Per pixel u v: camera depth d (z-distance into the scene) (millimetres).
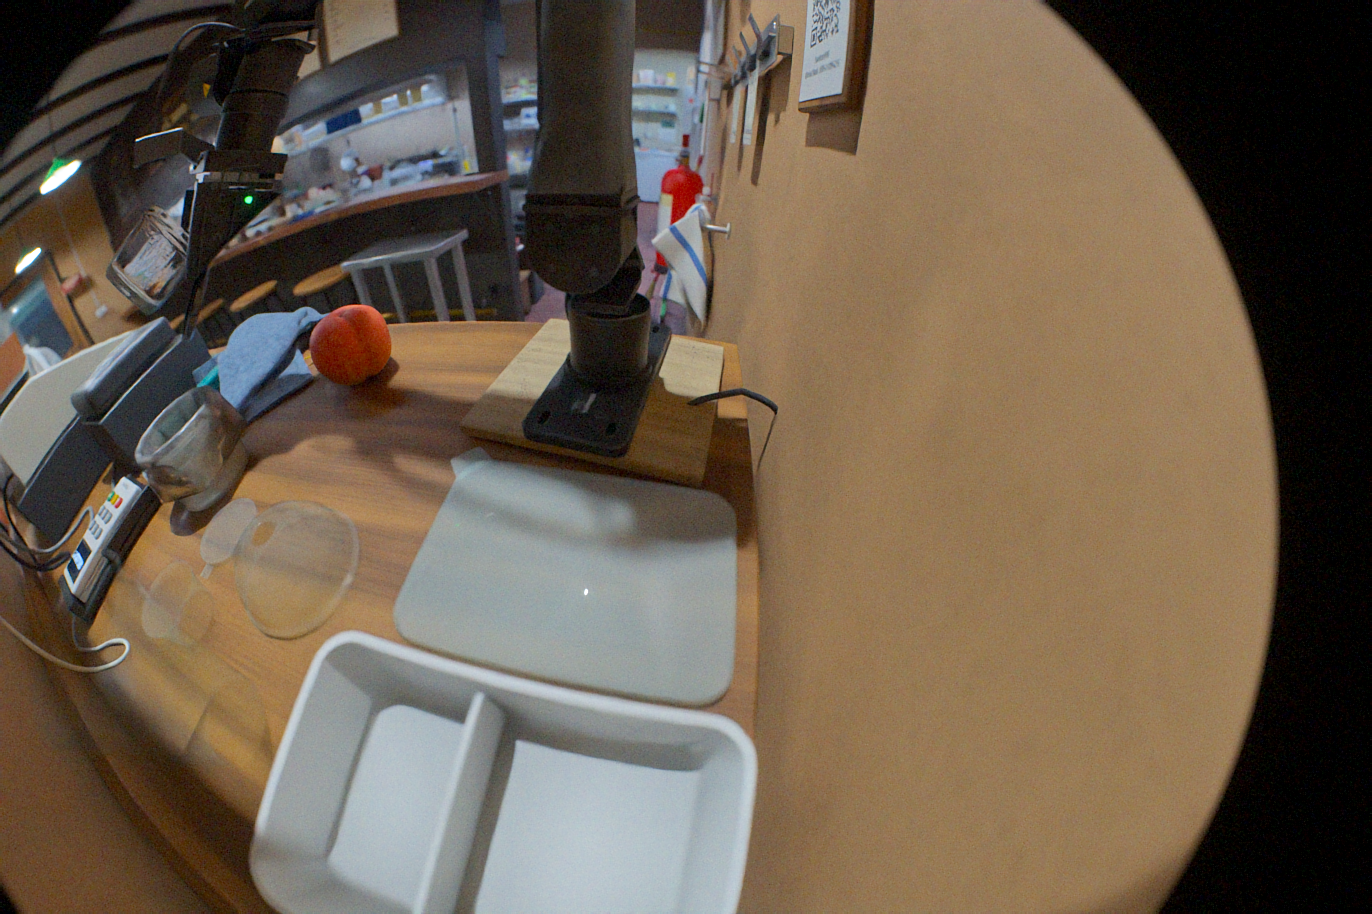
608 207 184
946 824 56
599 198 182
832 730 132
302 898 89
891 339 125
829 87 115
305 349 420
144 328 266
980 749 57
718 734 131
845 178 145
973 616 73
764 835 156
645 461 257
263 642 194
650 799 152
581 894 127
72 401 211
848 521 158
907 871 60
